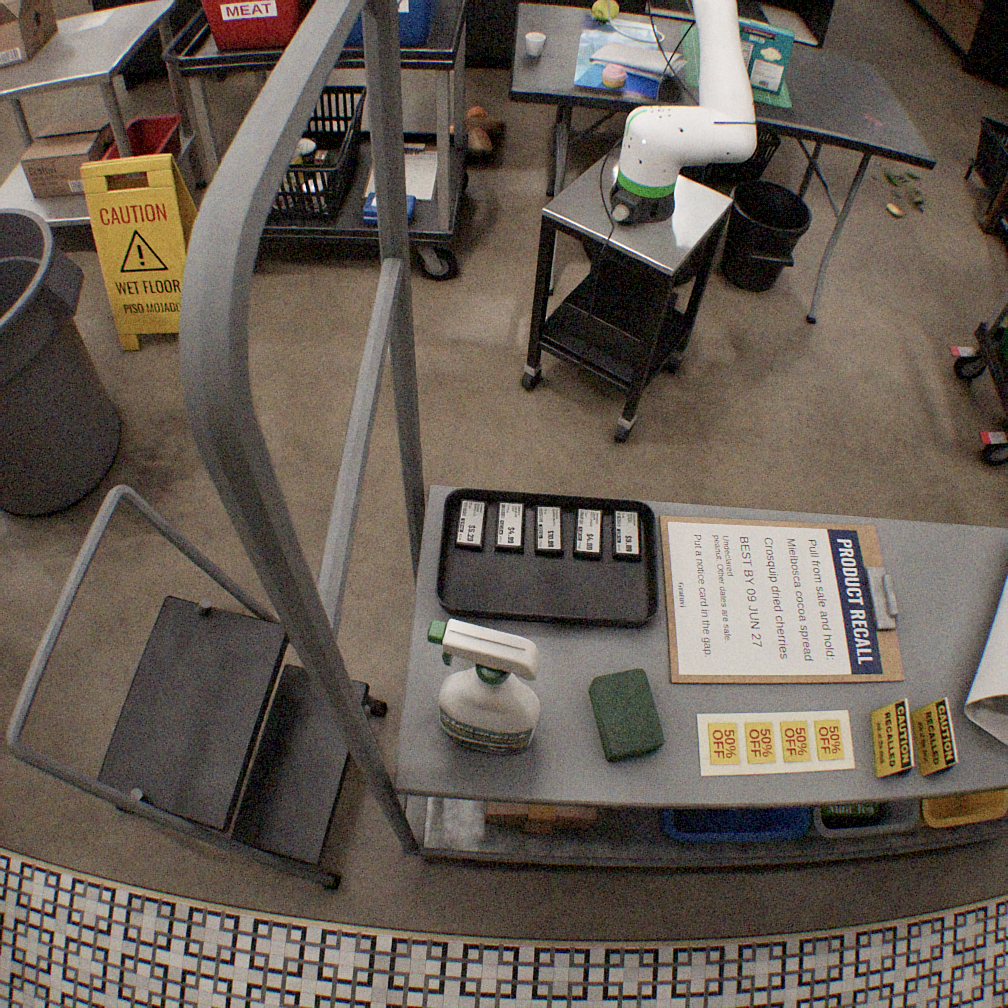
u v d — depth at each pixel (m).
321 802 1.401
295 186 2.402
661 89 1.834
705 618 0.948
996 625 0.909
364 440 0.581
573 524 1.016
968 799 1.365
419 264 2.400
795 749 0.862
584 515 1.009
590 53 1.927
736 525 1.020
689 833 1.377
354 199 2.372
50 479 1.841
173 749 1.218
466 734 0.810
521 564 0.983
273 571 0.372
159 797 1.173
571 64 1.884
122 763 1.198
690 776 0.848
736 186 2.329
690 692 0.902
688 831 1.379
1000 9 3.358
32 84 1.798
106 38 1.928
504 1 2.865
